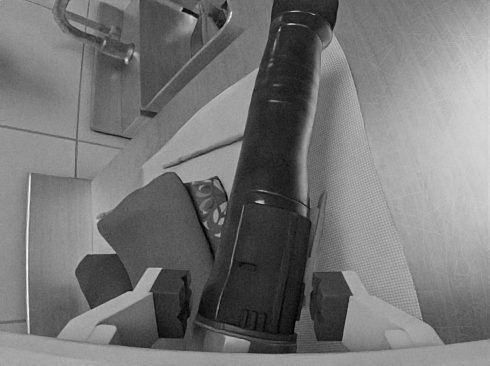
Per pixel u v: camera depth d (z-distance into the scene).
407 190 0.152
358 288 0.091
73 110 0.534
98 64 0.587
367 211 0.165
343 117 0.182
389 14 0.166
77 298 0.424
